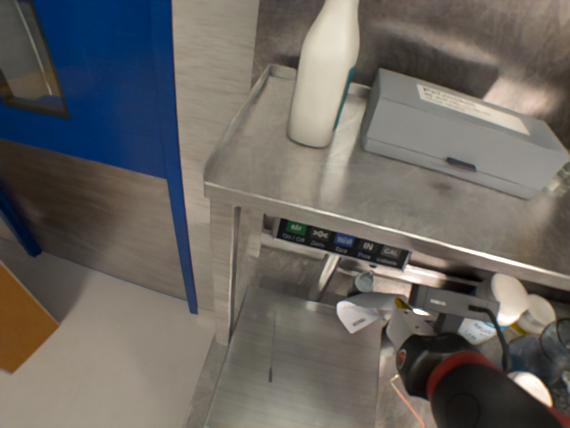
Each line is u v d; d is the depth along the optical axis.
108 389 1.329
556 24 0.395
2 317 1.135
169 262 1.432
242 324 0.641
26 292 1.204
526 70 0.444
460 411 0.259
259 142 0.400
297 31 0.494
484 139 0.362
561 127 0.490
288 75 0.522
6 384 1.262
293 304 0.685
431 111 0.356
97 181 1.141
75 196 1.244
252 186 0.348
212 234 0.409
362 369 0.607
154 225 1.254
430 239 0.332
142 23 0.688
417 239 0.334
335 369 0.602
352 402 0.562
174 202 1.038
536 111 0.483
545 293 0.803
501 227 0.360
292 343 0.628
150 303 1.648
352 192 0.362
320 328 0.656
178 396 1.366
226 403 0.536
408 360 0.349
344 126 0.451
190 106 0.770
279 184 0.355
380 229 0.335
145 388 1.364
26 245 1.607
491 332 0.691
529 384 0.576
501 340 0.318
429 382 0.331
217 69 0.686
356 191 0.364
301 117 0.380
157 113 0.871
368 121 0.406
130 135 0.949
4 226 1.514
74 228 1.434
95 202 1.239
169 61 0.690
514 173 0.382
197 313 1.628
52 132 1.009
